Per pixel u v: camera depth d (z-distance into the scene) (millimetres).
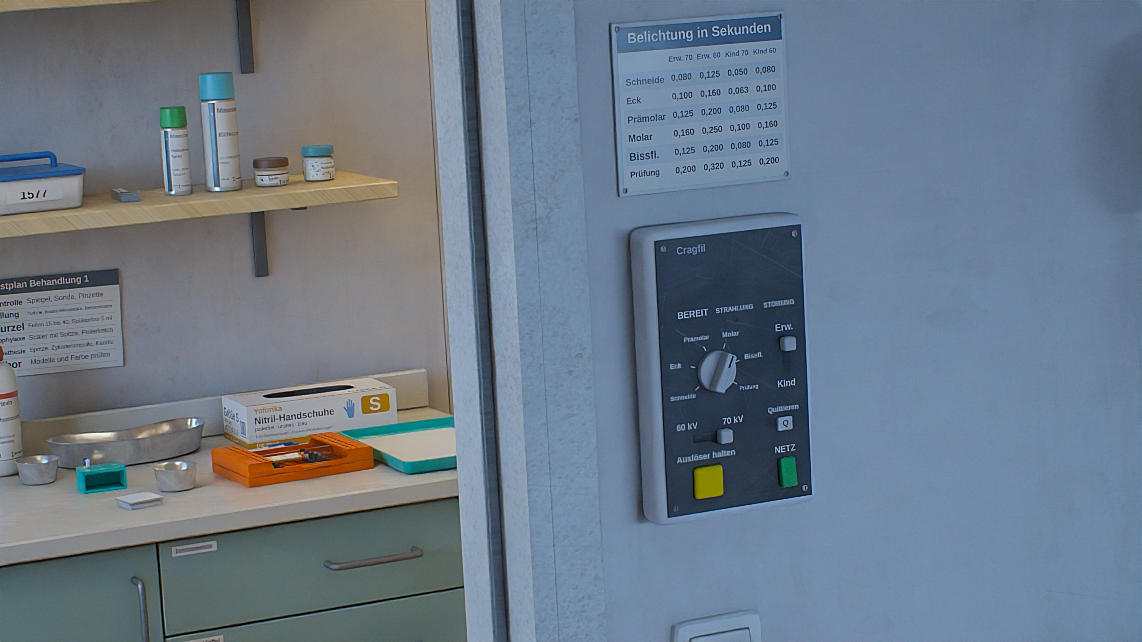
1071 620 2539
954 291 2445
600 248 2291
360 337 4484
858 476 2423
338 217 4445
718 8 2313
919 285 2428
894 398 2430
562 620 2308
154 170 4306
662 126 2298
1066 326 2501
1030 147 2462
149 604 3812
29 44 4200
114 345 4306
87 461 3988
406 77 4468
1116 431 2537
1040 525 2513
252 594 3875
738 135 2330
